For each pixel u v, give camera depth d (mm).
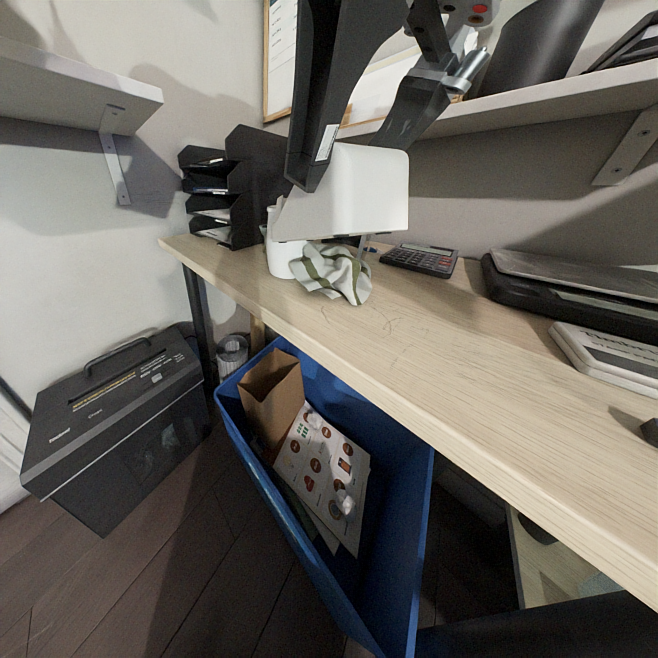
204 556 456
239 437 445
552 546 362
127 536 483
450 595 413
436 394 132
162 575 434
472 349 168
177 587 421
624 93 200
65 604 404
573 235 300
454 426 114
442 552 461
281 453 561
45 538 480
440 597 411
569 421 116
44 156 362
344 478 513
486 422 116
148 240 536
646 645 108
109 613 395
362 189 107
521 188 324
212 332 835
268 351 704
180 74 473
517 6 282
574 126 276
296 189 151
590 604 130
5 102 264
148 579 430
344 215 107
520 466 98
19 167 345
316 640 372
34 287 405
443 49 106
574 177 287
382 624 299
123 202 466
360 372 149
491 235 363
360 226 109
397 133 143
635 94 203
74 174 396
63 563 448
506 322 202
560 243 311
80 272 452
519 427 113
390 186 113
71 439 361
